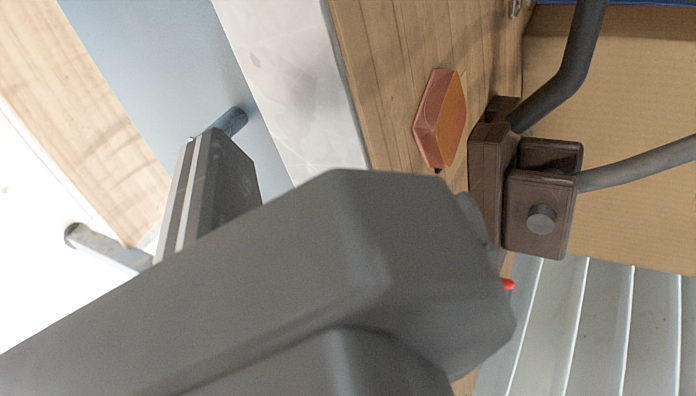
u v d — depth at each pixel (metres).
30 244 0.696
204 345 0.054
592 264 0.678
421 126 0.153
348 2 0.105
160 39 0.158
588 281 0.658
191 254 0.065
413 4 0.139
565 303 0.633
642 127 0.325
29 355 0.072
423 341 0.062
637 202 0.377
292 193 0.062
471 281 0.054
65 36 0.512
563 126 0.362
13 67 0.463
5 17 0.439
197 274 0.062
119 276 0.871
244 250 0.060
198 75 0.164
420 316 0.054
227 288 0.058
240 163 0.122
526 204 0.238
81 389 0.060
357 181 0.061
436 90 0.158
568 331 0.604
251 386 0.050
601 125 0.343
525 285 0.679
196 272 0.063
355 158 0.131
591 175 0.229
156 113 0.202
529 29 0.330
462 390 0.361
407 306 0.051
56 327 0.073
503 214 0.254
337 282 0.050
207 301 0.058
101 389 0.058
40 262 0.716
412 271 0.052
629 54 0.291
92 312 0.070
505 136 0.224
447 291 0.053
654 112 0.311
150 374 0.056
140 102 0.202
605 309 0.606
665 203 0.362
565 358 0.578
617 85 0.312
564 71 0.199
